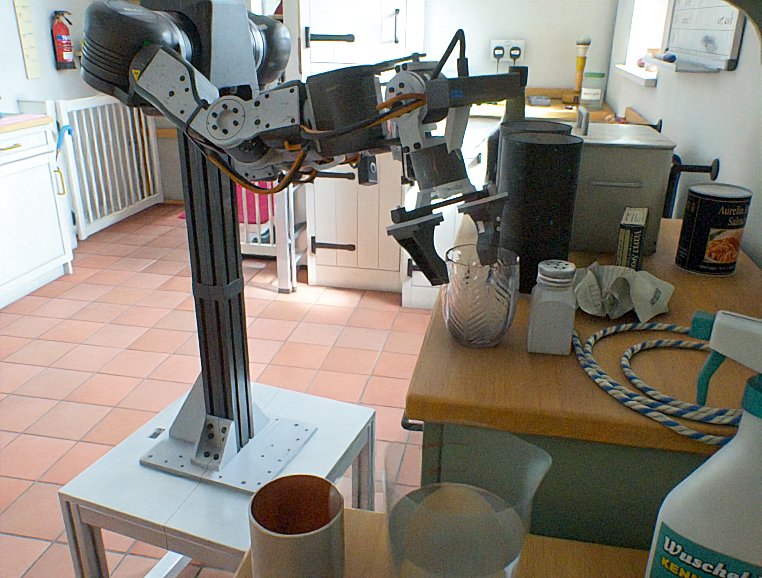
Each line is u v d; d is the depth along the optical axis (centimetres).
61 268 336.4
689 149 148.0
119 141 402.7
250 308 302.7
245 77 100.4
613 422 61.2
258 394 142.4
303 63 290.9
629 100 232.7
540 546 62.5
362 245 317.6
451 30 299.7
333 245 320.1
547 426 62.6
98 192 421.5
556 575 59.3
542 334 71.8
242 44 98.4
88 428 212.5
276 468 117.5
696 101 145.7
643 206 101.0
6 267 292.8
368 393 235.3
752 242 105.5
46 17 362.1
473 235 112.8
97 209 388.7
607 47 290.4
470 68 304.2
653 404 62.2
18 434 209.0
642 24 242.2
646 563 60.8
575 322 80.6
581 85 282.6
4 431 210.6
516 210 83.9
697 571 49.9
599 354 72.8
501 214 77.9
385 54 283.0
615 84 269.7
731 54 120.1
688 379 68.0
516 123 98.5
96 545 118.1
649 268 98.9
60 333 275.7
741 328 44.3
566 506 67.0
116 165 438.2
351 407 138.3
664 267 99.4
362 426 131.9
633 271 80.4
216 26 92.1
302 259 348.3
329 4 279.8
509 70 105.1
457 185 71.7
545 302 70.4
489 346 74.2
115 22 78.8
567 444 64.3
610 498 65.7
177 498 111.2
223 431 118.4
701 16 143.5
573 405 63.0
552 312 70.7
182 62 78.2
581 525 67.5
